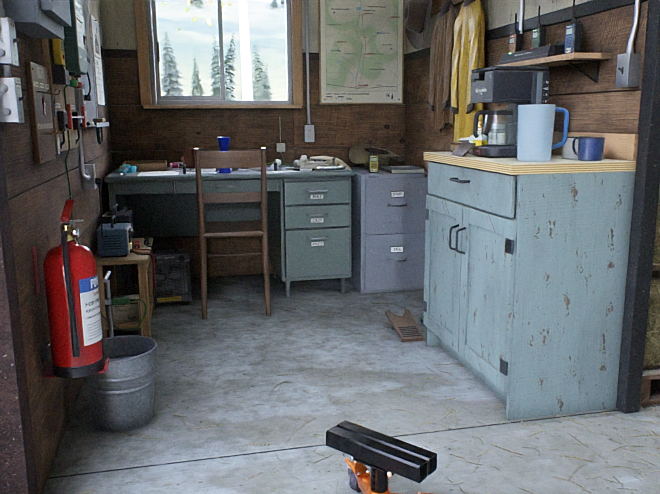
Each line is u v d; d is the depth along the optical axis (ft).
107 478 6.385
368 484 5.700
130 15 13.034
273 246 13.522
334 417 7.636
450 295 8.915
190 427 7.417
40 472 6.094
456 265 8.605
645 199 7.190
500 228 7.343
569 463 6.601
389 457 5.227
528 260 7.196
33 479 5.792
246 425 7.454
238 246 14.407
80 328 6.241
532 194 7.053
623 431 7.262
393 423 7.477
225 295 12.914
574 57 7.495
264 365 9.251
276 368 9.138
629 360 7.555
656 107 7.003
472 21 10.379
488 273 7.747
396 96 14.529
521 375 7.457
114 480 6.348
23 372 5.629
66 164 8.121
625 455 6.752
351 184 13.295
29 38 6.551
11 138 5.667
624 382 7.660
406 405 7.940
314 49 13.962
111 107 13.282
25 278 5.887
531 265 7.216
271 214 13.578
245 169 12.793
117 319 10.143
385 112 14.573
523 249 7.156
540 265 7.241
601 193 7.240
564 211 7.180
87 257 6.233
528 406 7.558
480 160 7.682
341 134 14.446
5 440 5.485
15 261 5.579
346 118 14.402
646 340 7.824
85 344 6.292
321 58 14.003
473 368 8.867
